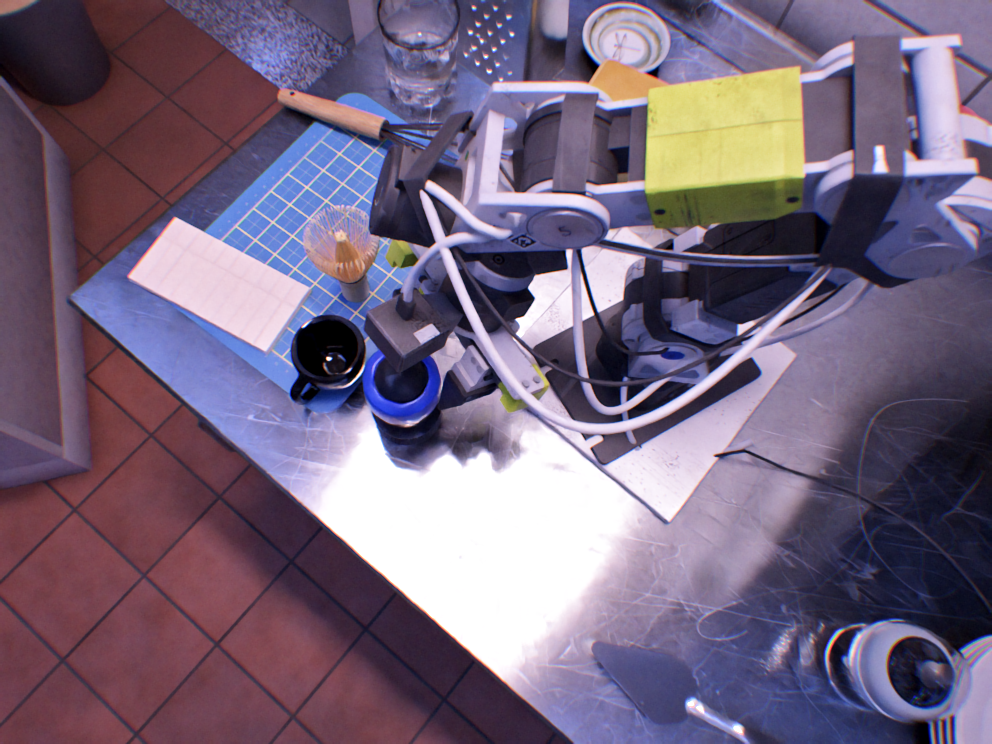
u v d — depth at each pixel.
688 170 0.378
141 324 0.701
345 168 0.765
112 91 1.818
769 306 0.495
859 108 0.353
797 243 0.454
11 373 1.284
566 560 0.652
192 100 1.822
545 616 0.636
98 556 1.467
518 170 0.462
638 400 0.561
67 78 1.716
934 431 0.710
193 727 1.379
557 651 0.627
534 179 0.400
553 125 0.405
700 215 0.398
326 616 1.454
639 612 0.641
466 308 0.425
